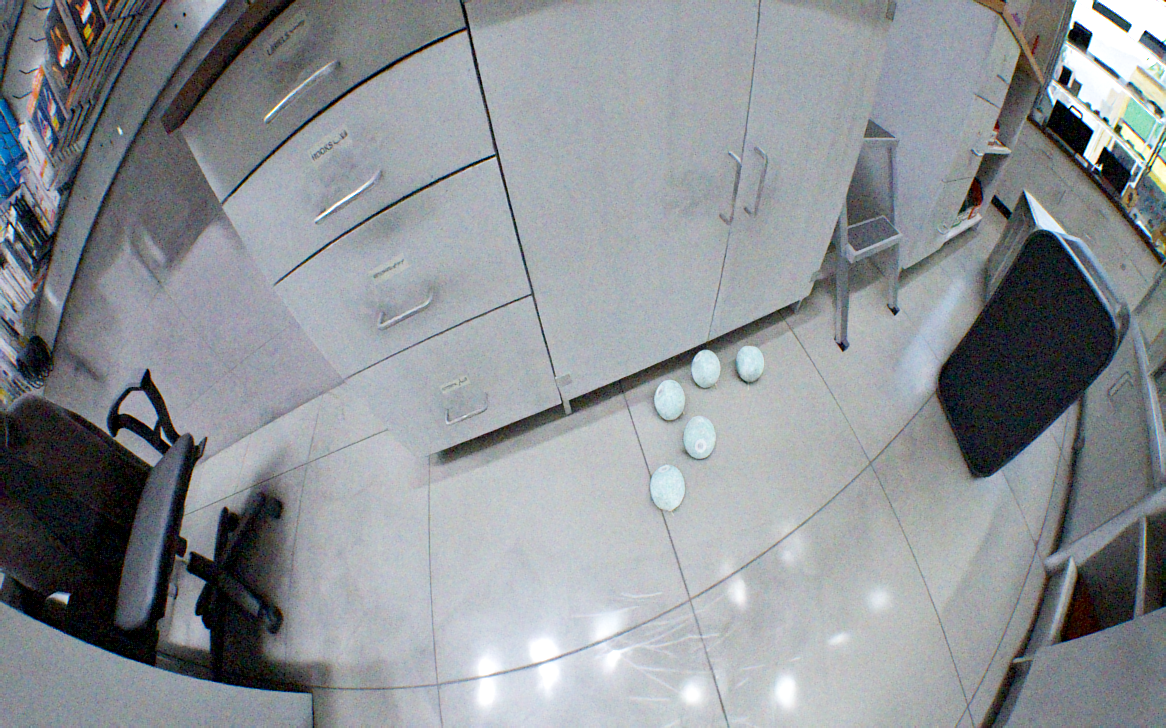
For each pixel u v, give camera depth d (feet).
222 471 2.760
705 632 1.651
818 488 1.952
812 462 2.064
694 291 2.075
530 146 1.194
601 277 1.759
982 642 0.858
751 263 2.072
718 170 1.516
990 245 2.984
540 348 1.964
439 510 2.315
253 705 0.923
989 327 1.322
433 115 0.986
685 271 1.929
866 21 1.018
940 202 1.989
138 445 1.947
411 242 1.266
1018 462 1.311
